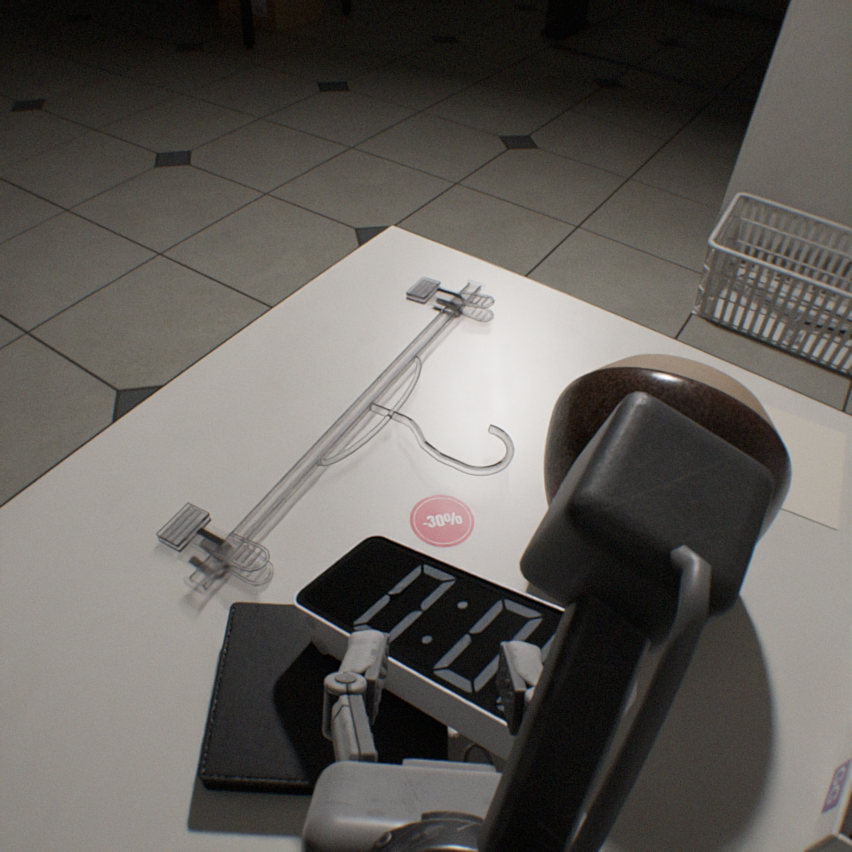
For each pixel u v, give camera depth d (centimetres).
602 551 8.6
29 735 33.5
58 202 196.7
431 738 33.3
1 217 190.3
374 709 20.4
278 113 245.1
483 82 275.8
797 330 158.3
